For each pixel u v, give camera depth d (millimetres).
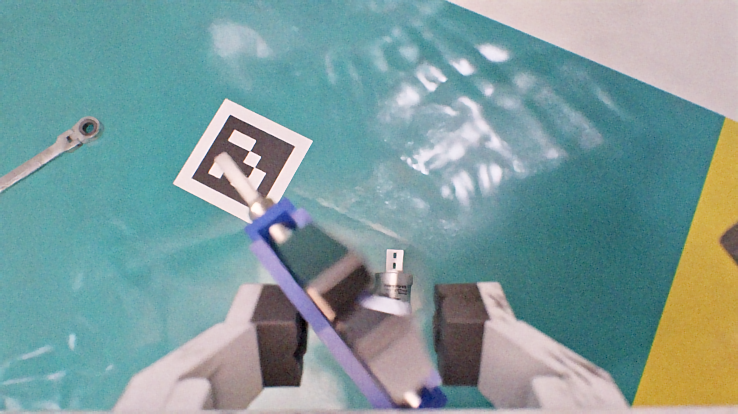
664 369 364
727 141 404
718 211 391
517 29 425
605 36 424
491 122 406
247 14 426
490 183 394
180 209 388
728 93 413
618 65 418
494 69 416
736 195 394
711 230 387
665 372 363
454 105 409
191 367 84
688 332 370
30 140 400
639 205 391
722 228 388
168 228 384
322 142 401
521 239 385
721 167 399
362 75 414
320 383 360
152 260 379
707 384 362
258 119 405
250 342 97
